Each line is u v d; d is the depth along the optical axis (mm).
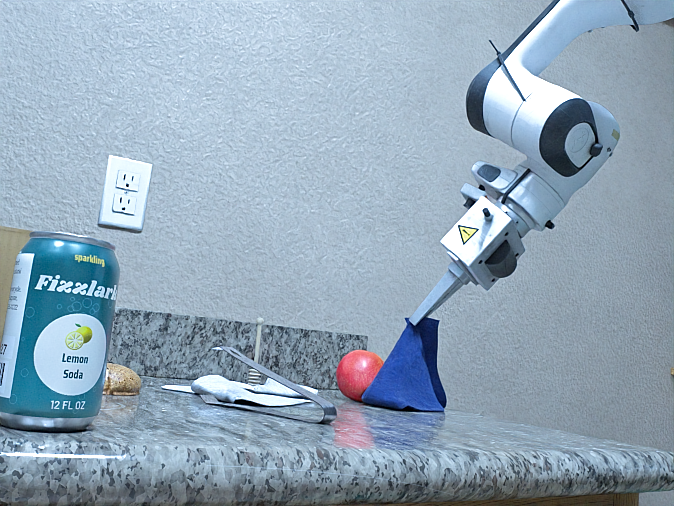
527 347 1327
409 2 1279
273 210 1089
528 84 769
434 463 434
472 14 1357
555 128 728
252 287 1056
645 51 1638
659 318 1545
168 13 1037
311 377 1065
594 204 1474
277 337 1044
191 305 1004
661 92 1651
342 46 1191
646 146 1593
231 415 546
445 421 683
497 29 1388
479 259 795
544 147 743
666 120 1647
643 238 1547
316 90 1154
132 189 973
